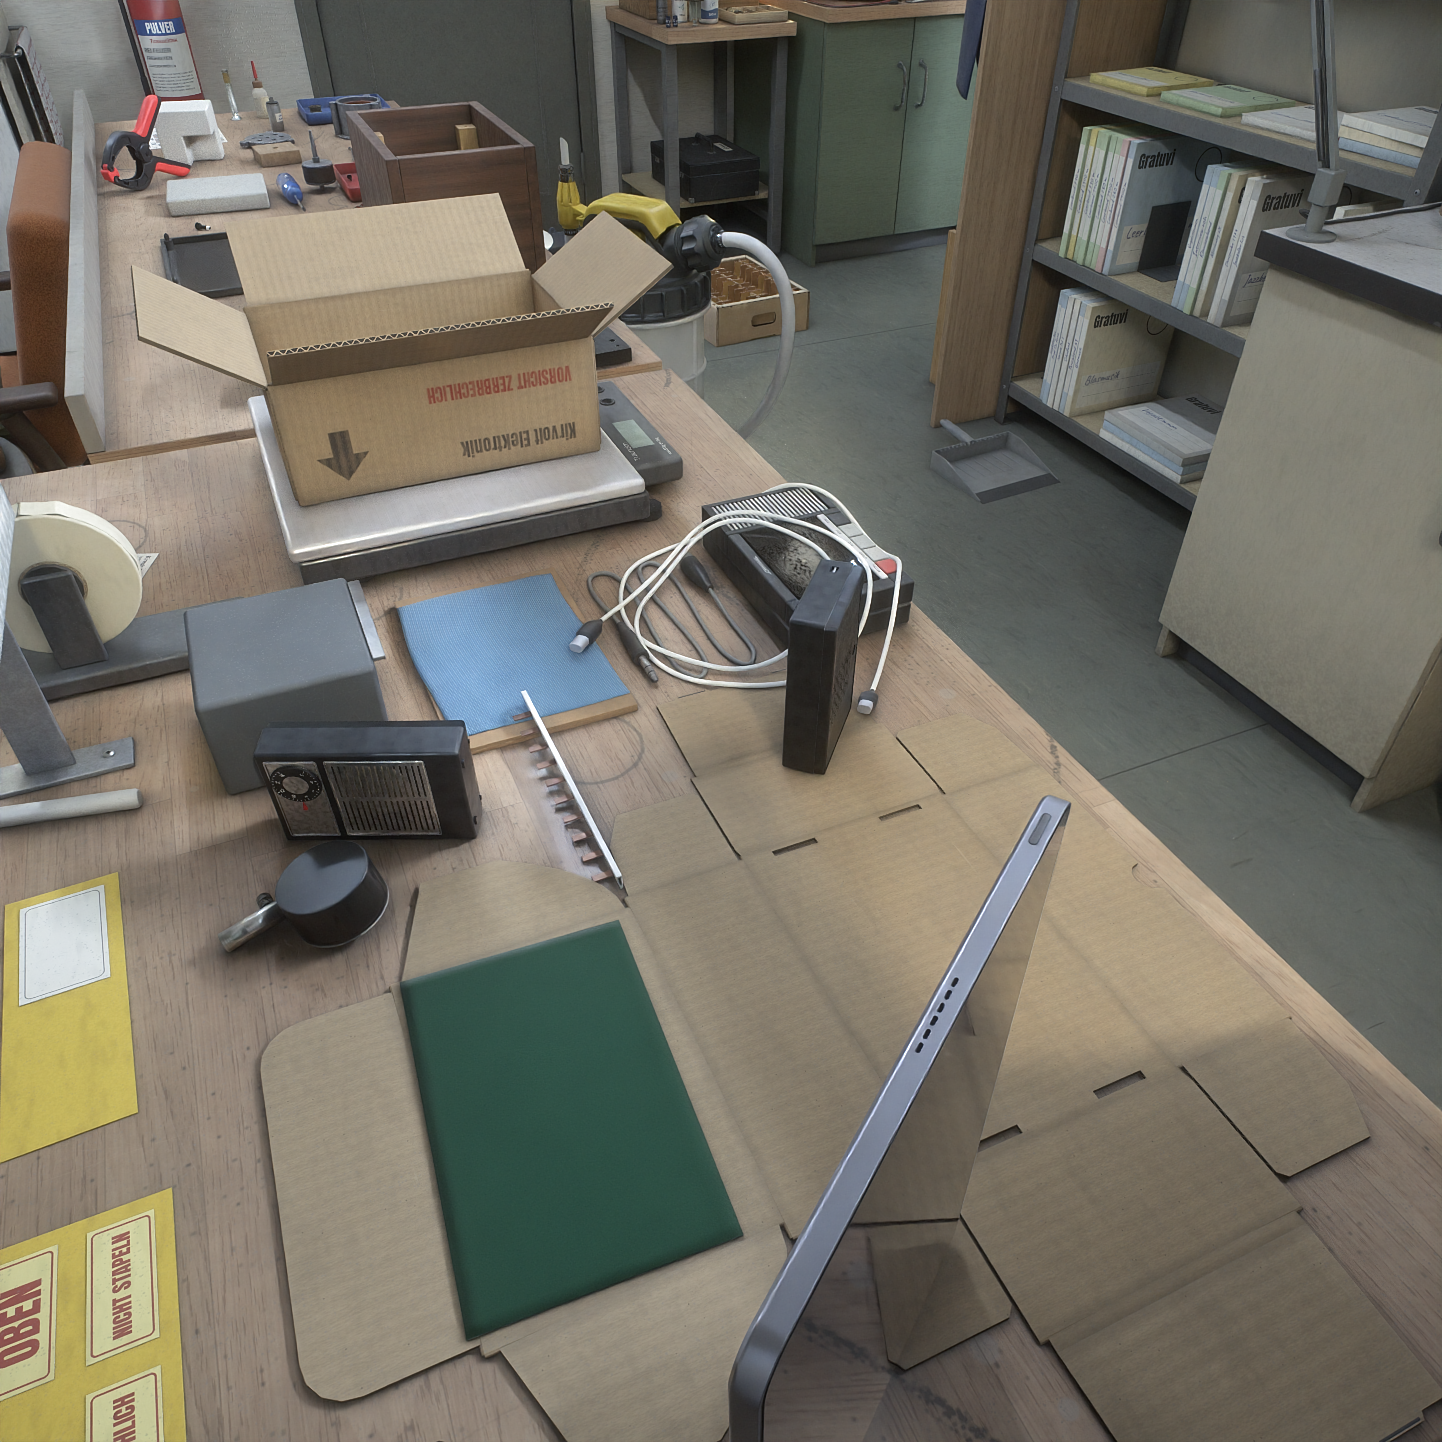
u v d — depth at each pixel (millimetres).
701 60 4143
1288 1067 566
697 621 880
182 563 947
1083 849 684
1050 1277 485
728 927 636
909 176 3972
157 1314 475
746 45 4064
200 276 1519
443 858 682
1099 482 2760
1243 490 1875
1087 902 651
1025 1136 536
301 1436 441
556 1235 497
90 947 627
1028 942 344
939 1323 470
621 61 3980
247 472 1077
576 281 1002
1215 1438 438
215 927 640
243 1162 529
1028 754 757
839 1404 320
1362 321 1602
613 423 1082
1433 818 1844
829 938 630
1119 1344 464
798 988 603
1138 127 2467
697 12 3537
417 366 886
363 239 1028
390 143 1599
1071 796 720
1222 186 2183
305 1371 456
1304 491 1765
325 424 883
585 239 1037
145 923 642
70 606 775
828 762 739
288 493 935
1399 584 1654
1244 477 1866
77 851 686
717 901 651
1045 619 2295
